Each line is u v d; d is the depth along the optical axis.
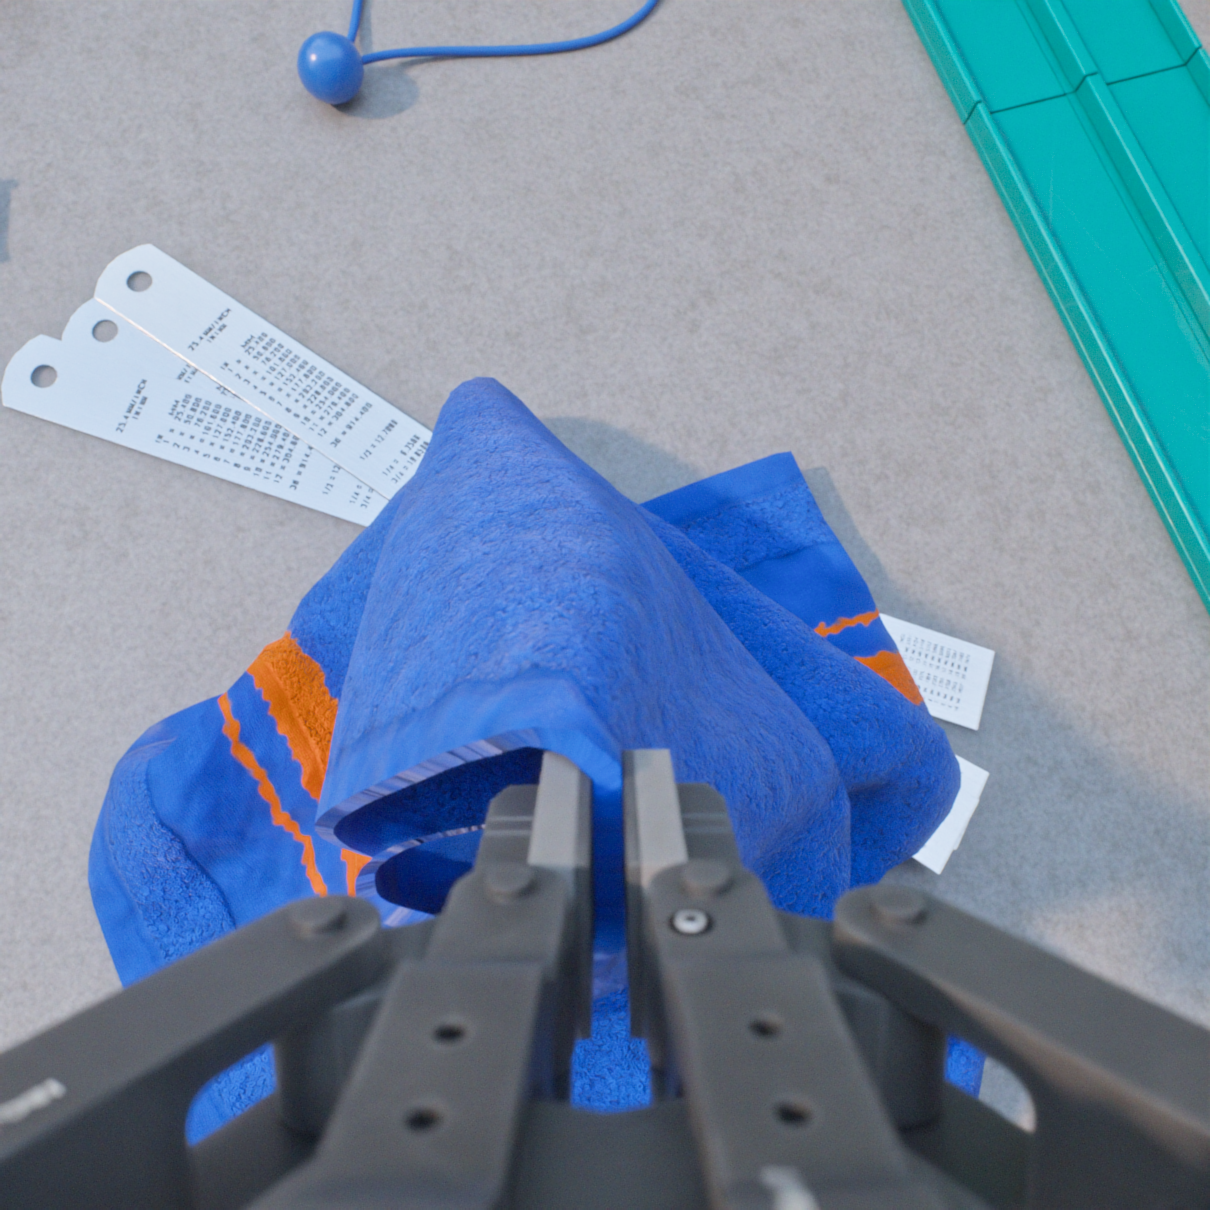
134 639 0.307
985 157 0.375
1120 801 0.317
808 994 0.083
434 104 0.366
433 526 0.226
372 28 0.373
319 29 0.371
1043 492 0.344
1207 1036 0.085
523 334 0.344
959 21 0.390
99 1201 0.081
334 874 0.284
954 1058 0.263
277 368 0.331
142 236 0.343
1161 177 0.378
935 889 0.305
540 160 0.363
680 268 0.356
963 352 0.356
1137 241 0.369
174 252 0.343
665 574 0.227
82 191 0.346
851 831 0.292
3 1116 0.078
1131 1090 0.079
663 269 0.355
